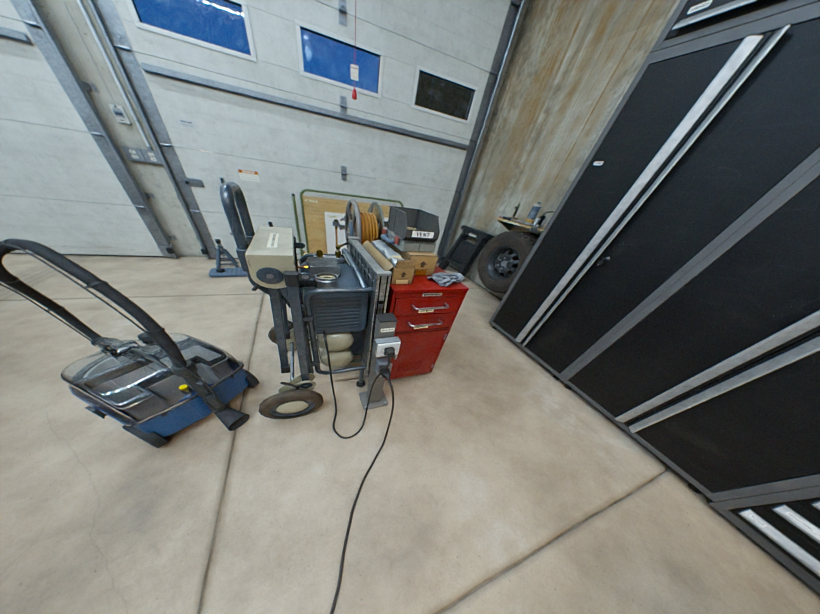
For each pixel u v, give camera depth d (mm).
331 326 995
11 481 782
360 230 1219
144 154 1937
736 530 965
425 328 1116
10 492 759
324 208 2512
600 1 1604
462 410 1297
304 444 1020
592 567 801
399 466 996
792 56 726
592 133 1746
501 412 1323
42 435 910
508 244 2241
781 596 804
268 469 918
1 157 1709
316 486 892
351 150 2337
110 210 2091
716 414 964
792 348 791
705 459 1009
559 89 1912
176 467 881
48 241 2107
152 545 703
